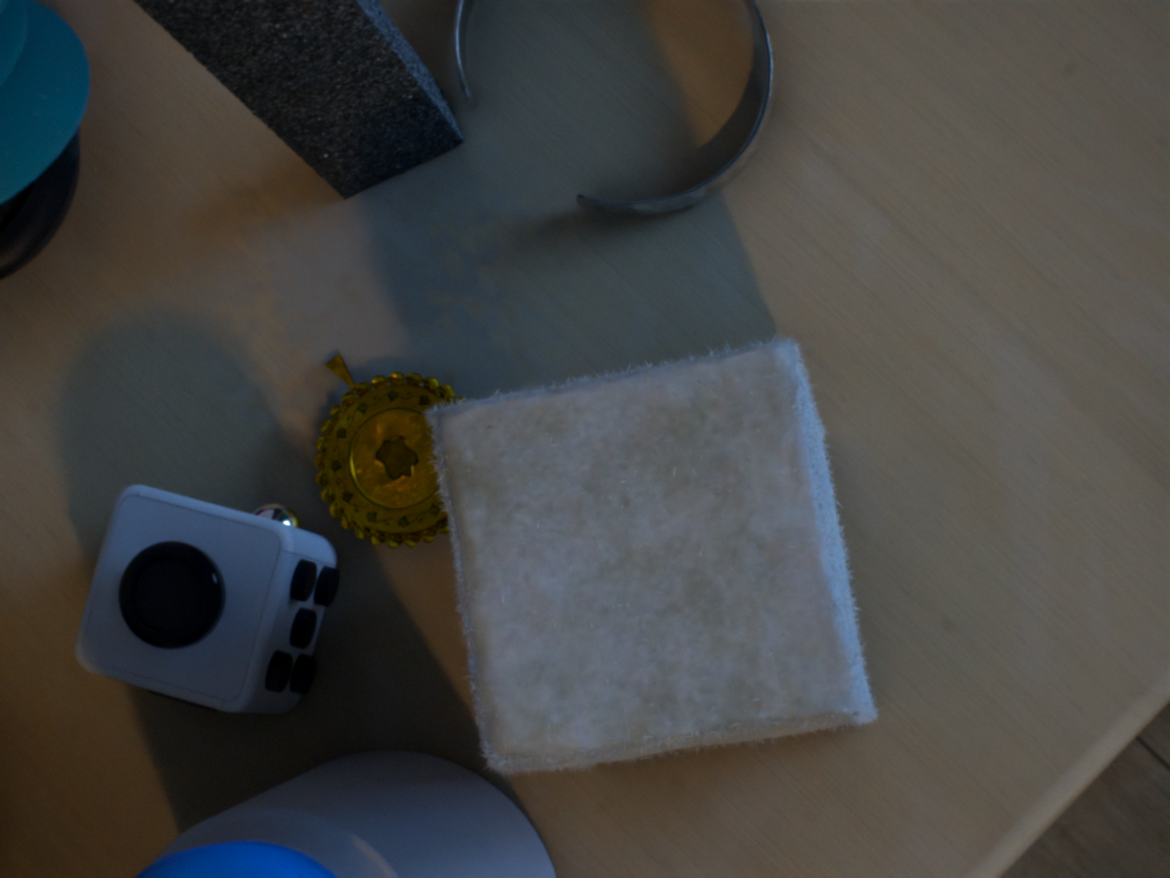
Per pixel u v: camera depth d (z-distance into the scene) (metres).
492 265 0.422
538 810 0.408
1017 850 0.397
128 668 0.388
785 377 0.305
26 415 0.431
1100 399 0.403
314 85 0.365
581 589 0.307
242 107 0.433
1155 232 0.405
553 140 0.423
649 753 0.398
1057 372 0.405
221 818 0.333
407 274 0.424
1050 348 0.406
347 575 0.418
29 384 0.432
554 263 0.420
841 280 0.412
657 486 0.307
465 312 0.420
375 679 0.415
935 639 0.402
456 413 0.315
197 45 0.331
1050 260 0.408
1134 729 0.397
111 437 0.428
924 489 0.406
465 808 0.382
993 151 0.411
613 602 0.306
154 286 0.431
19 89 0.193
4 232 0.415
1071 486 0.402
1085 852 1.224
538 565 0.308
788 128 0.417
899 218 0.412
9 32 0.191
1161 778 1.223
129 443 0.427
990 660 0.400
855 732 0.402
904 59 0.416
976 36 0.414
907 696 0.402
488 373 0.419
